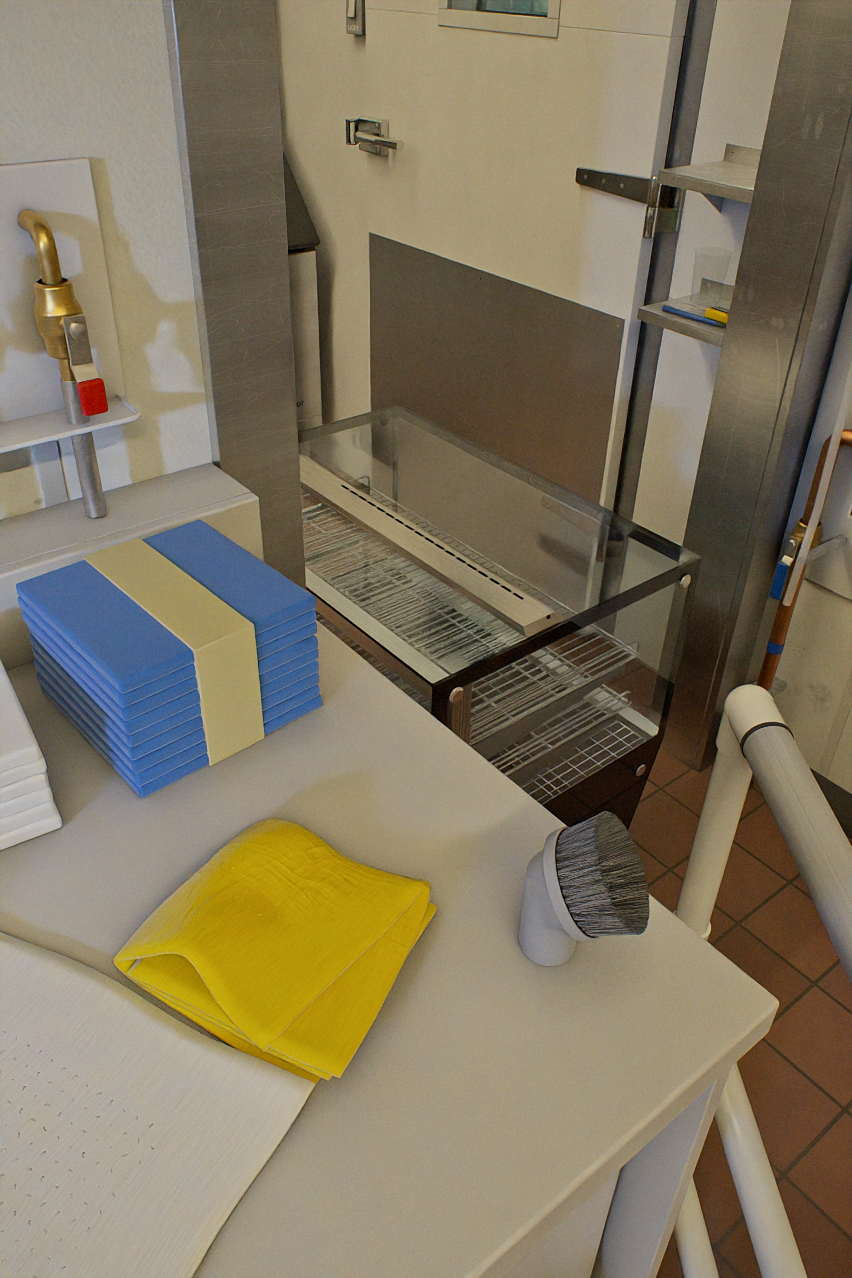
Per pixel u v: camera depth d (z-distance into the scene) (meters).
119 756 0.723
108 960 0.612
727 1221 1.365
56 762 0.758
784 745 0.952
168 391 0.937
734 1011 0.593
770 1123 1.482
